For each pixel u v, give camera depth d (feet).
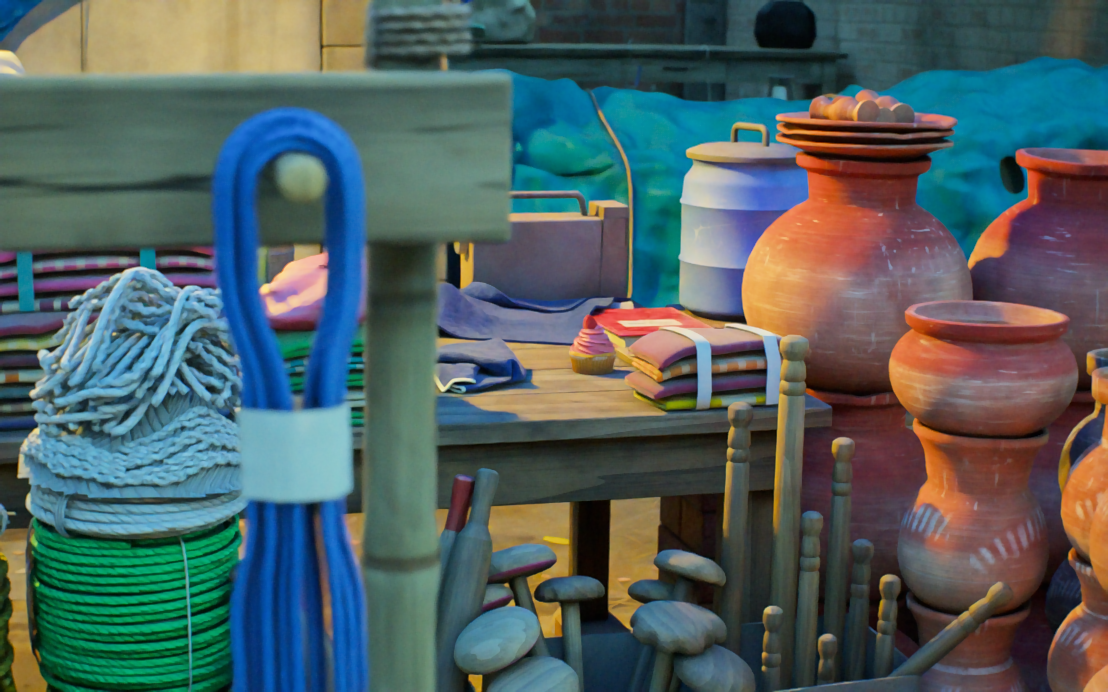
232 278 2.612
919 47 25.706
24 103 2.642
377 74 2.779
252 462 2.661
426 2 2.893
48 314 7.147
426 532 3.050
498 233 2.864
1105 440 6.721
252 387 2.653
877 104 8.608
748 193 9.653
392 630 3.064
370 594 3.069
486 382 8.029
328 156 2.616
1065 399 7.078
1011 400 6.950
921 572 7.264
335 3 13.675
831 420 7.826
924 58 25.570
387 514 3.028
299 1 13.649
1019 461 7.166
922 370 7.079
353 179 2.637
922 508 7.310
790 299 8.319
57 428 6.103
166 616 6.168
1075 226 8.615
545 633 11.700
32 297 7.129
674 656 6.824
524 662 6.647
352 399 7.310
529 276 10.114
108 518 6.044
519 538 13.759
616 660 7.467
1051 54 22.172
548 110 15.370
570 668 6.622
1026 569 7.181
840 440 7.375
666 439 7.724
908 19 26.007
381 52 2.888
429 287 2.985
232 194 2.595
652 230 14.858
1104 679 6.174
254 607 2.740
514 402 7.797
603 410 7.675
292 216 2.776
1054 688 6.866
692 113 15.739
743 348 7.734
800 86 30.017
